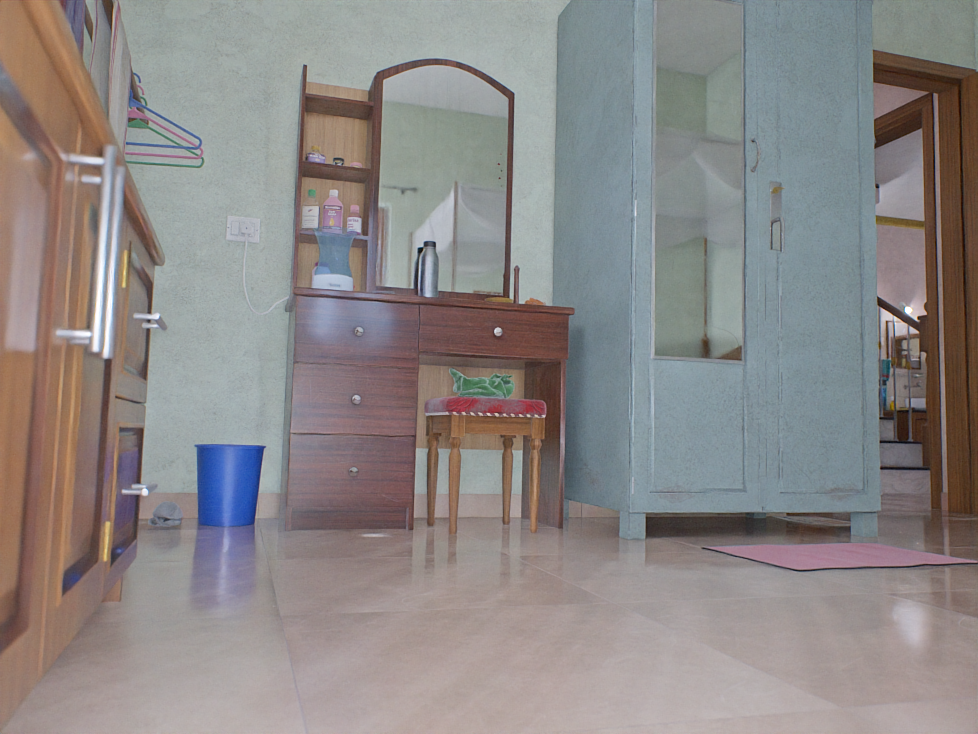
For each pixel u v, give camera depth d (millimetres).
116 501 1166
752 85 2714
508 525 2789
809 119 2771
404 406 2584
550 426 2838
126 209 1115
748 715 913
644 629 1314
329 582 1651
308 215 2845
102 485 1023
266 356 2876
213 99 2893
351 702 922
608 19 2810
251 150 2917
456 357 2686
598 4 2900
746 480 2587
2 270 560
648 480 2488
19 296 606
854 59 2847
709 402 2572
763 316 2651
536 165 3233
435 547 2201
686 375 2556
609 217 2720
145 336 1409
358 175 2905
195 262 2831
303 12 3012
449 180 3073
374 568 1835
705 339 2578
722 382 2592
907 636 1312
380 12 3097
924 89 4018
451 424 2513
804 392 2678
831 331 2728
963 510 3783
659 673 1068
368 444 2541
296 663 1071
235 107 2913
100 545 1022
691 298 2575
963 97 3865
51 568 760
